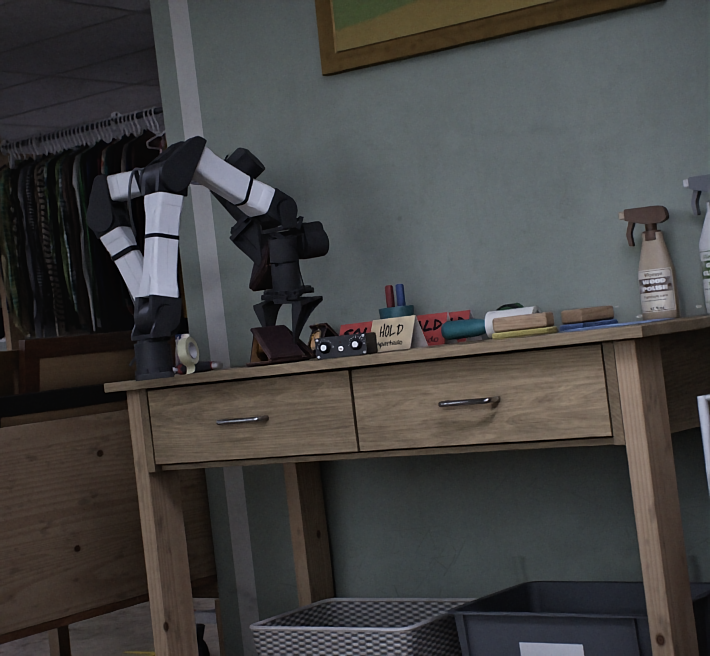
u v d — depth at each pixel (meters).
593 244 3.216
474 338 3.336
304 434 2.971
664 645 2.555
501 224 3.343
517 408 2.688
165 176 2.943
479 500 3.422
